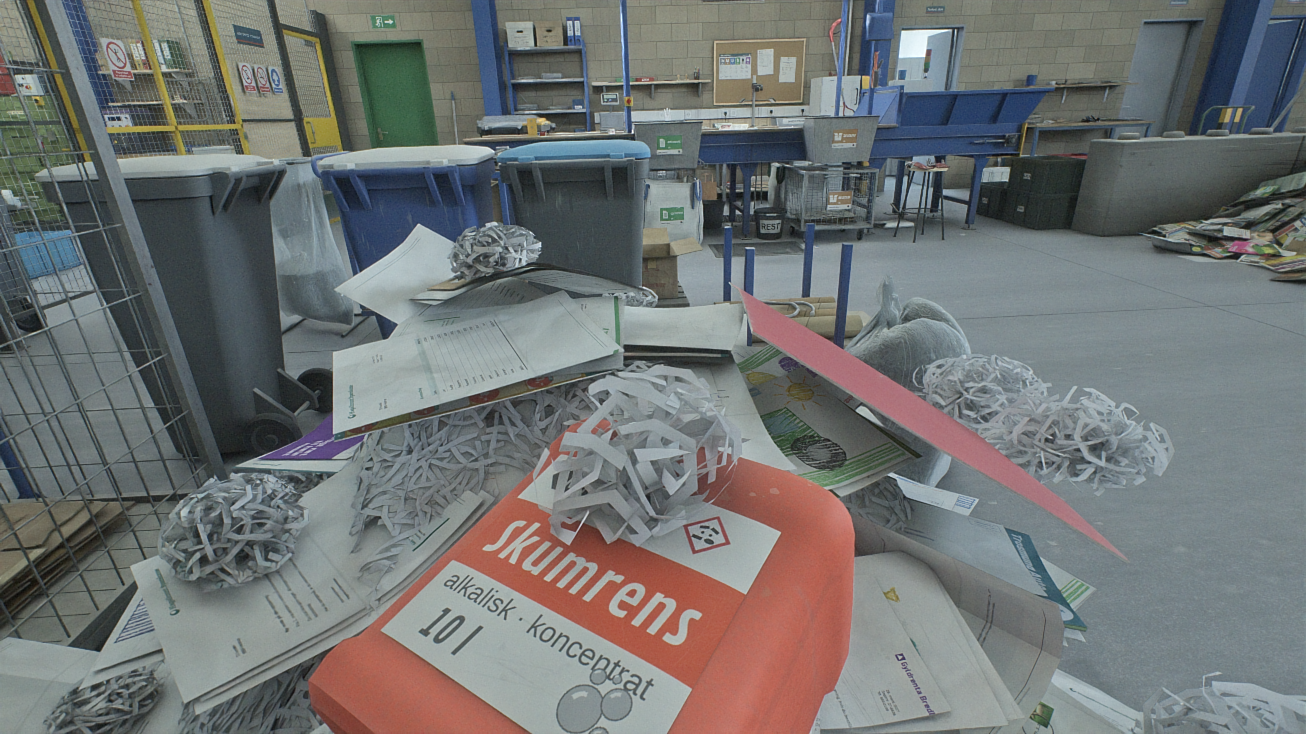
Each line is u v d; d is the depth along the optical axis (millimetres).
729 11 7847
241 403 2191
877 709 534
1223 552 1645
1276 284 3934
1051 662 575
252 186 2116
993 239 5506
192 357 2086
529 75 7985
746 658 296
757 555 337
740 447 364
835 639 390
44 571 1395
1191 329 3224
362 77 7951
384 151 1954
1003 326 3359
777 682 306
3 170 7416
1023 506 1860
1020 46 8217
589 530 367
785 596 324
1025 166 5946
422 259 947
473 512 663
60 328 3881
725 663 292
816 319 2305
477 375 657
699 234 5451
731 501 371
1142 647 1369
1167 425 2290
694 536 352
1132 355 2924
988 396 1271
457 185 1899
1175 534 1719
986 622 628
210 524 581
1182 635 1396
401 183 1913
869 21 5133
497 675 298
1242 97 8165
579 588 333
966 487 1961
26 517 1517
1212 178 5310
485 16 7269
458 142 8240
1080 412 1005
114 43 4244
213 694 506
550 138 5352
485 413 749
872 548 740
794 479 378
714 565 333
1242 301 3633
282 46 6543
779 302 2513
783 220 5773
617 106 8192
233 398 2168
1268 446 2132
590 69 8002
